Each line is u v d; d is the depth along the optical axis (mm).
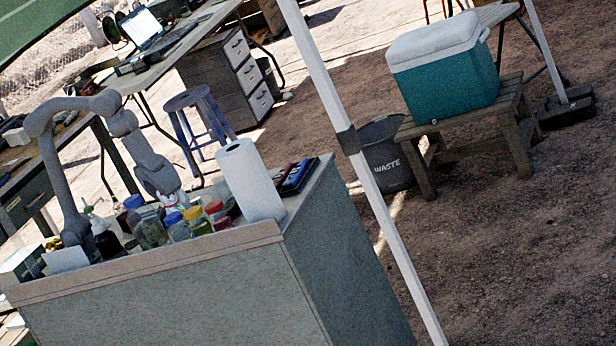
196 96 6037
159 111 8139
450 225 4182
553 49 5538
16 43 6015
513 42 5930
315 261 2866
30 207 4590
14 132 5015
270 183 2790
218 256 2817
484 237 3968
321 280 2870
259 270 2801
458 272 3810
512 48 5840
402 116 4795
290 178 2970
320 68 2413
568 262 3552
